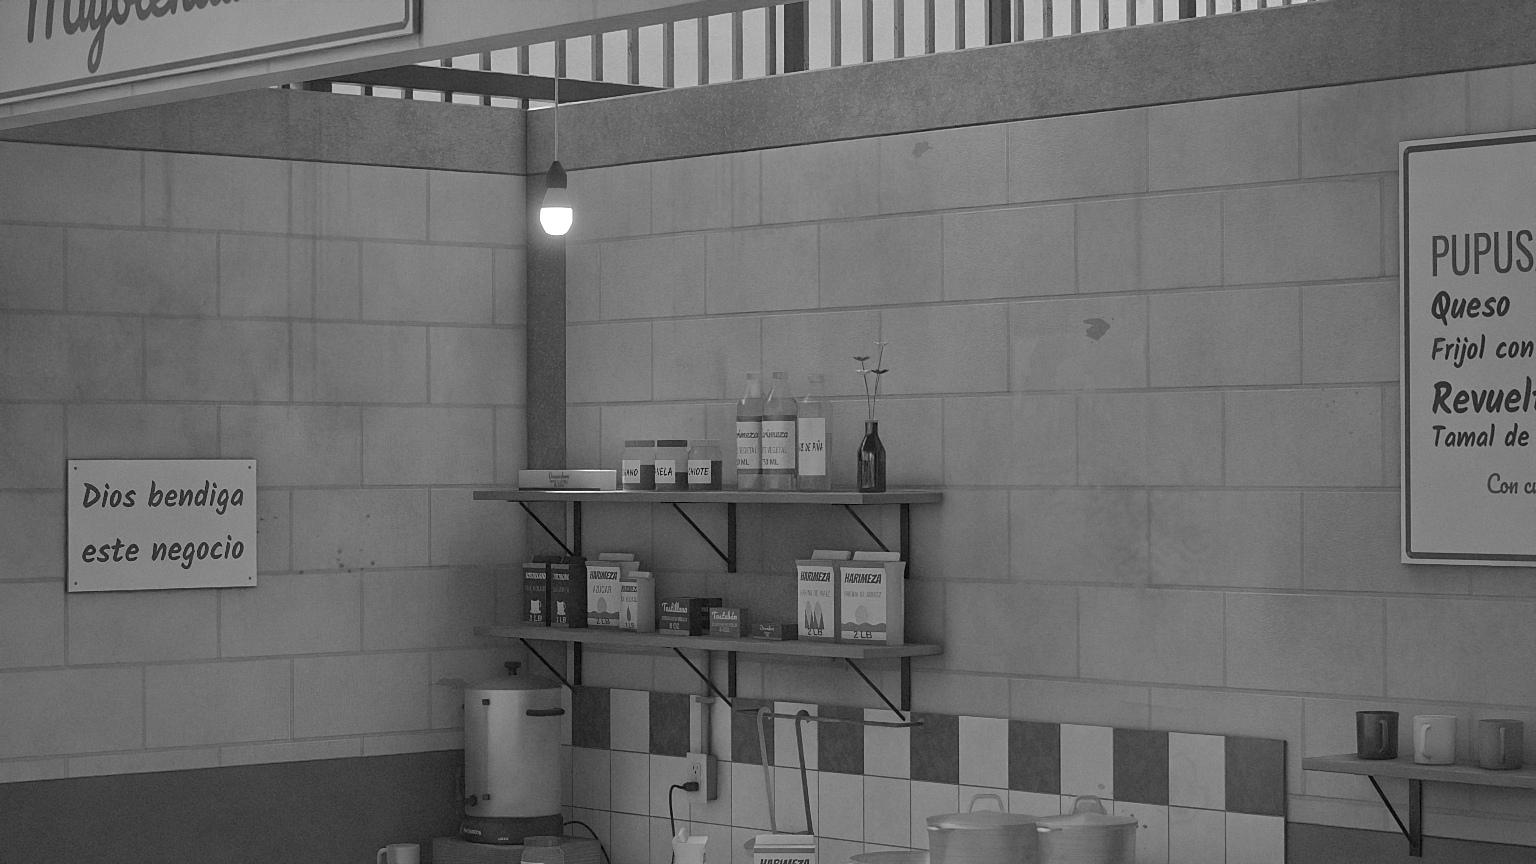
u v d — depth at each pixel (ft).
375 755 26.443
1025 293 23.137
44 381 24.536
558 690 26.015
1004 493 23.284
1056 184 22.917
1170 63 22.132
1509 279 20.013
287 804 25.888
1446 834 20.409
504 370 27.312
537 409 27.342
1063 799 22.805
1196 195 21.956
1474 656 20.256
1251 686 21.585
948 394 23.709
